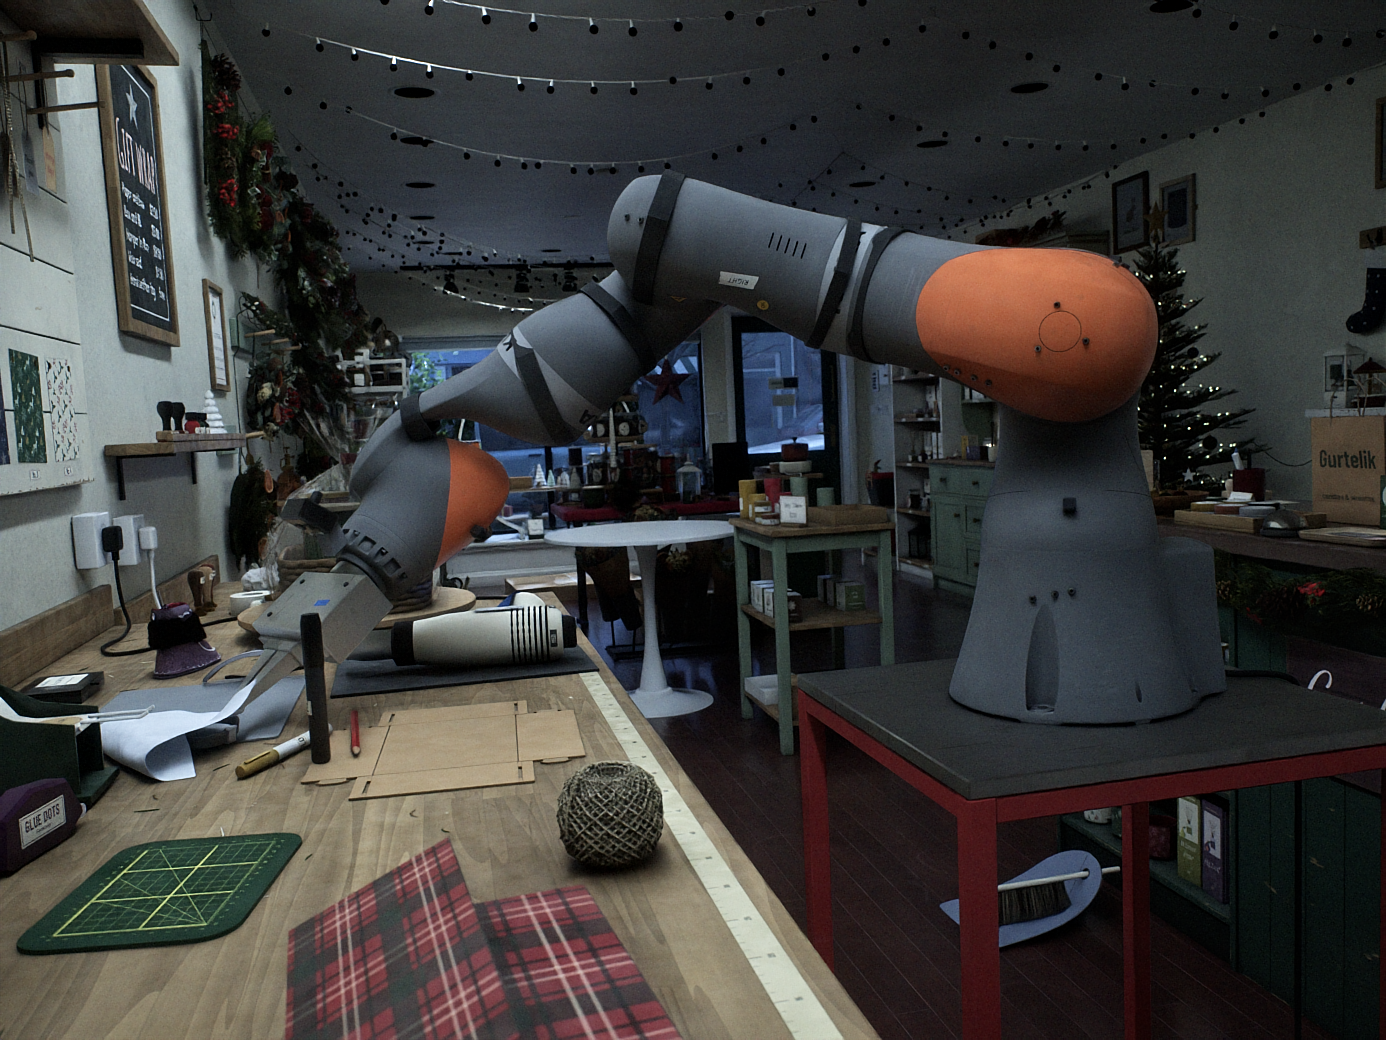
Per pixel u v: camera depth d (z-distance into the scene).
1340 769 1.009
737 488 6.920
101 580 1.932
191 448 2.158
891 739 1.069
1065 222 6.696
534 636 1.405
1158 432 4.887
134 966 0.661
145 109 2.427
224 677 1.457
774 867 3.068
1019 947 2.552
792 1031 0.558
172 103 2.765
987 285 1.059
